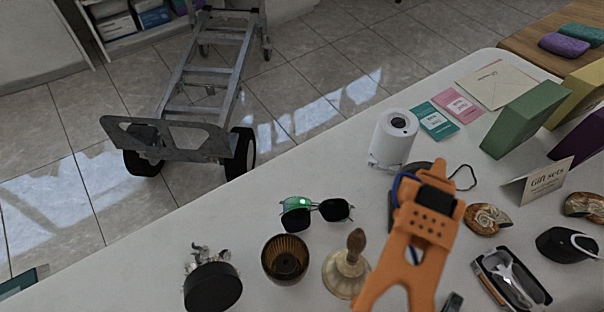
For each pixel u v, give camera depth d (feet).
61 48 6.160
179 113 4.903
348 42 7.165
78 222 4.846
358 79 6.496
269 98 6.240
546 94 2.123
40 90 6.441
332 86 6.398
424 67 6.660
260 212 2.123
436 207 1.077
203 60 6.895
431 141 2.430
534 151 2.364
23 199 5.082
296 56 6.929
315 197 2.179
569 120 2.492
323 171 2.295
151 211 4.927
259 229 2.057
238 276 1.722
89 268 1.939
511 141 2.162
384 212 2.110
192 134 5.761
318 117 5.946
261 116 5.981
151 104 6.189
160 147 4.313
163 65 6.820
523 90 2.697
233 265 1.933
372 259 1.940
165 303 1.822
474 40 7.128
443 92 2.698
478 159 2.333
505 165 2.300
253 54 6.986
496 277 1.838
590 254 1.799
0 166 5.437
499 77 2.790
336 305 1.801
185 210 2.141
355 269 1.718
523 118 2.027
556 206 2.119
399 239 1.060
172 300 1.830
